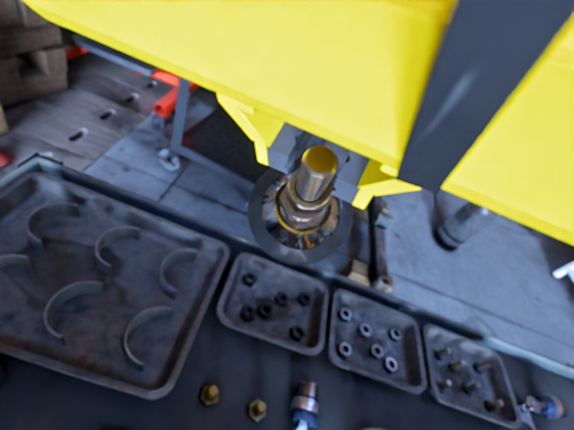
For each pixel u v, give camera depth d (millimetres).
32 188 369
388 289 1450
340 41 53
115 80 2008
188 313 349
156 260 377
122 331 313
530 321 1904
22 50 1448
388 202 2222
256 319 374
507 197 66
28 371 270
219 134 1688
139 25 74
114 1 71
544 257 2527
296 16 53
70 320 303
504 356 487
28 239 339
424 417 373
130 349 305
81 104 1739
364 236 1869
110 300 328
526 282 2180
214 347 339
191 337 308
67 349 287
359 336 409
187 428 283
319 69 60
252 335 356
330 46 55
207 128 1684
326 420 331
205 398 298
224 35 64
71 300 315
